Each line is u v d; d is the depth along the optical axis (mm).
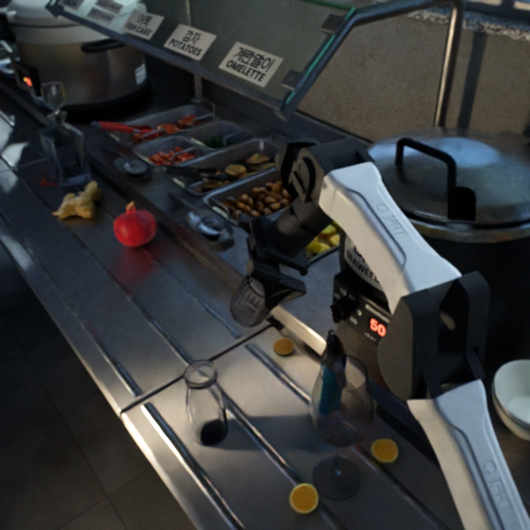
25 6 1638
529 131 1052
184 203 1271
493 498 510
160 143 1614
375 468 786
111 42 1707
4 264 2659
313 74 830
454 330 544
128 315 1073
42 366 2106
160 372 950
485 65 1070
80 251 1257
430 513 730
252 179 1399
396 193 755
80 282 1164
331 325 957
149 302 1103
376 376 860
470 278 518
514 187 740
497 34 1007
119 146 1595
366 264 813
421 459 798
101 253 1248
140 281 1160
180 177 1353
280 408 880
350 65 1354
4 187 1523
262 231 742
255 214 1295
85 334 1034
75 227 1342
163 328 1040
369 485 767
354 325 880
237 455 813
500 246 723
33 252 1257
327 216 696
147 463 1751
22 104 1986
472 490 514
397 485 763
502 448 749
